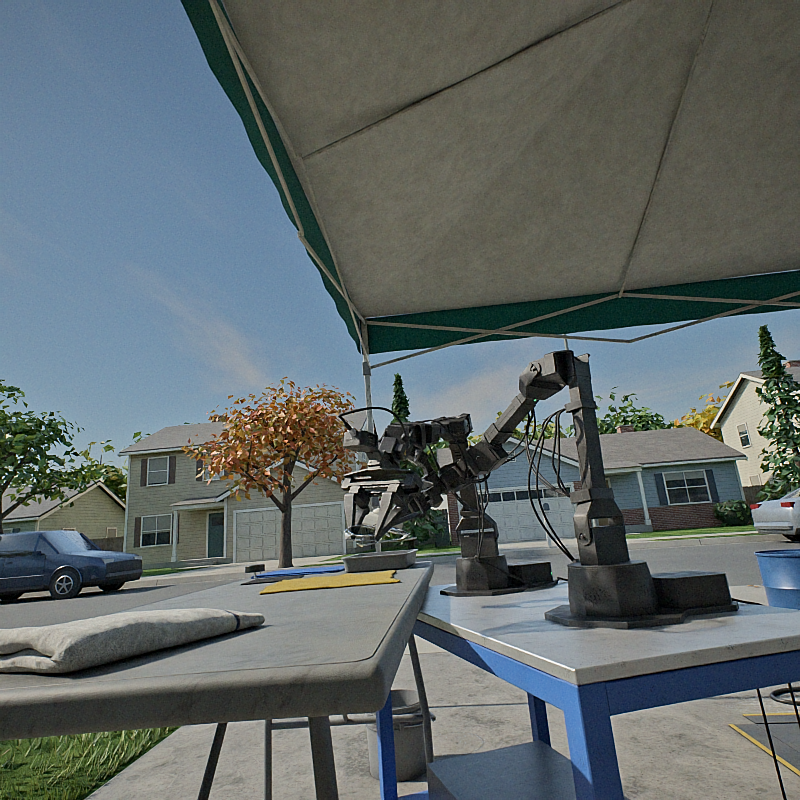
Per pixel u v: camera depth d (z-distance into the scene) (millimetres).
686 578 865
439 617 983
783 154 2447
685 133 2336
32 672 565
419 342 3213
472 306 3220
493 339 3169
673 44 2089
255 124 1514
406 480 882
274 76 1541
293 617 785
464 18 1579
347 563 1615
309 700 462
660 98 2227
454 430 1213
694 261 2956
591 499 886
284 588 1204
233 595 1210
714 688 626
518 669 700
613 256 2873
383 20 1482
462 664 3474
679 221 2698
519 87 1954
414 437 991
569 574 888
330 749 611
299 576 1591
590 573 845
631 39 2085
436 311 3243
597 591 834
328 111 1707
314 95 1634
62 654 522
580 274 2997
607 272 2994
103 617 700
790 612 816
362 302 3064
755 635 685
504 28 1679
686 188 2543
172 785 2075
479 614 983
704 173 2486
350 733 2434
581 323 3143
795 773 1815
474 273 2953
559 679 610
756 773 1831
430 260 2872
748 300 3028
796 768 1840
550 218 2655
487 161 2289
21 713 481
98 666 562
